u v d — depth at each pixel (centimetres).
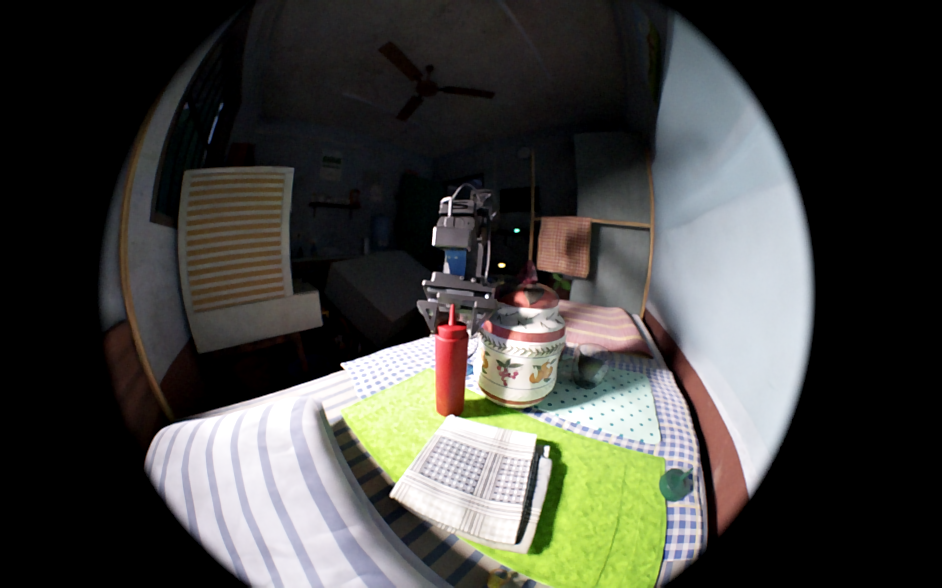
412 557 7.4
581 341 62.5
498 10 44.2
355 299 148.4
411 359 52.5
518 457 21.4
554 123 180.7
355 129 202.5
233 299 43.2
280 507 6.3
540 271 242.6
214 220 33.1
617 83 80.8
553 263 128.2
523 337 29.2
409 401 35.7
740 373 10.8
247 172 38.5
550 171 208.8
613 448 20.7
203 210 28.6
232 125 46.1
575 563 5.8
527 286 32.5
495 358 32.3
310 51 56.8
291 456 11.9
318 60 70.4
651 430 21.0
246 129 76.9
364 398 34.7
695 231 36.8
